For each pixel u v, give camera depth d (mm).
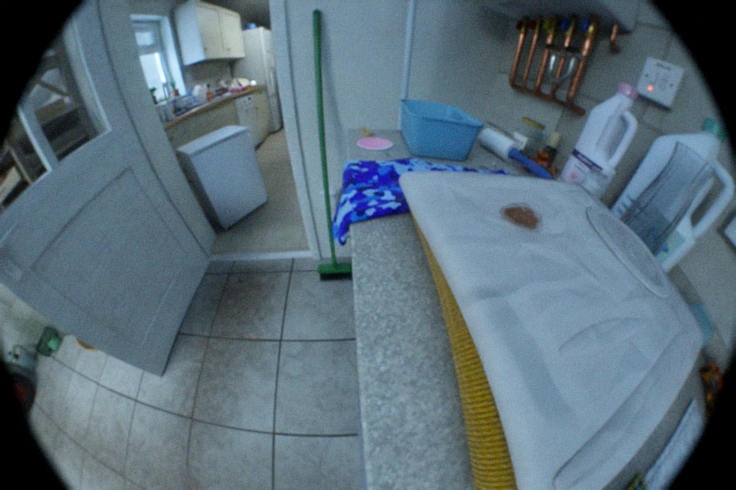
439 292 157
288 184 2018
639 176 179
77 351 652
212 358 880
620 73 183
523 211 150
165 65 1236
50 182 232
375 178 307
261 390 815
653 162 146
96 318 446
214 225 1586
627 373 61
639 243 130
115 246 566
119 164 531
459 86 657
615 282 105
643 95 147
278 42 488
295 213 1691
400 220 247
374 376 133
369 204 255
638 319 80
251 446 636
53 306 258
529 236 139
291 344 984
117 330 544
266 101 2805
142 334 685
